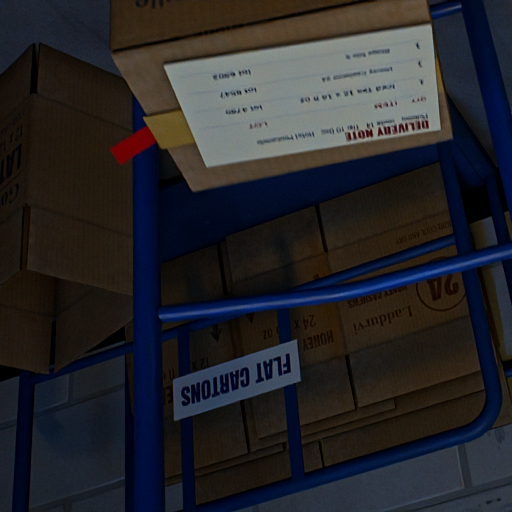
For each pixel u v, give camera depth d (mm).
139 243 986
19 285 1671
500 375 1845
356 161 1939
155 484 862
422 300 1904
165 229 2014
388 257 1684
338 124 882
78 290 1668
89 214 1499
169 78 799
